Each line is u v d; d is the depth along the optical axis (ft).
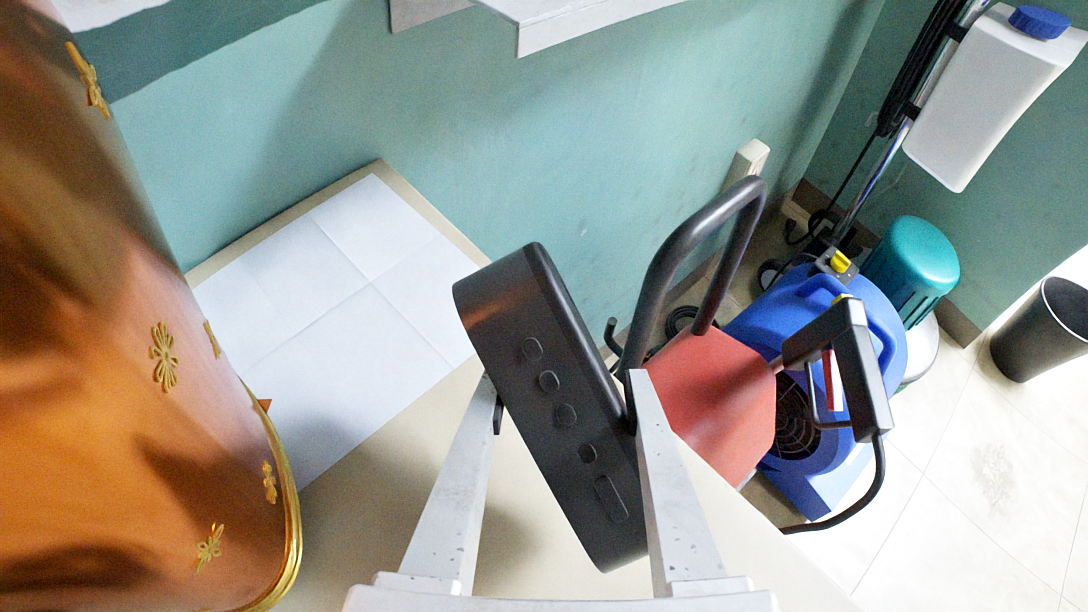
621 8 0.978
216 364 0.613
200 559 0.491
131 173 0.420
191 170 1.005
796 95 3.505
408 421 1.005
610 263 3.077
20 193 0.237
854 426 1.756
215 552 0.520
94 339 0.304
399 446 0.976
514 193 1.974
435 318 1.132
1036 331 4.081
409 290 1.165
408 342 1.096
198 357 0.532
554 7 0.875
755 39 2.479
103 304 0.319
